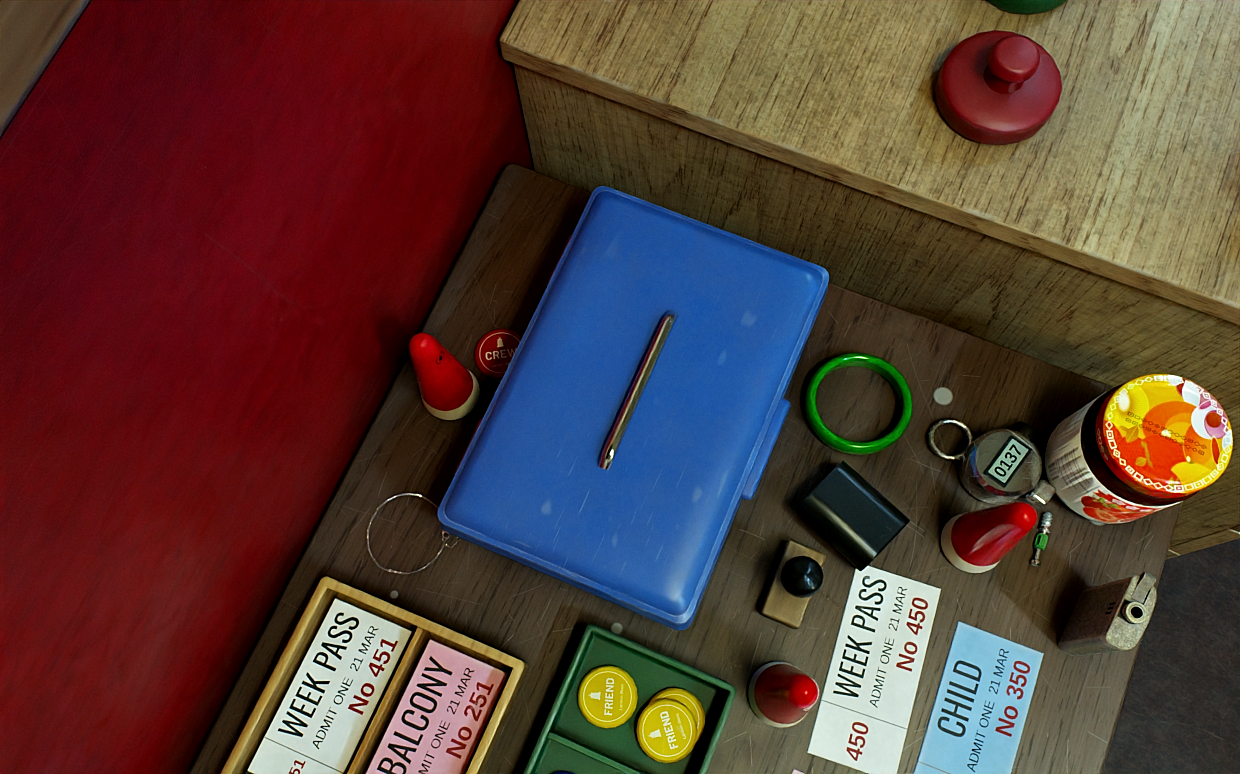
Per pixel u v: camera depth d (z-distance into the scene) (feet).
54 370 1.353
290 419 2.073
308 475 2.270
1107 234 2.154
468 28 2.152
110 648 1.768
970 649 2.314
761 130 2.231
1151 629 4.752
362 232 2.047
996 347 2.505
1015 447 2.326
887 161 2.207
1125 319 2.402
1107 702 2.284
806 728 2.277
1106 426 2.102
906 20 2.297
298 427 2.123
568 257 2.301
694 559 2.110
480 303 2.554
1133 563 2.364
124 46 1.244
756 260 2.283
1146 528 2.385
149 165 1.371
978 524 2.179
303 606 2.362
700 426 2.183
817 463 2.434
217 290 1.640
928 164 2.203
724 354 2.226
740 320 2.246
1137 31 2.281
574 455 2.170
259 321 1.802
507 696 2.195
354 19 1.714
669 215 2.325
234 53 1.449
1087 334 2.534
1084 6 2.300
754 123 2.236
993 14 2.298
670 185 2.675
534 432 2.185
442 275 2.567
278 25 1.521
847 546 2.279
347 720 2.241
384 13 1.800
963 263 2.455
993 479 2.309
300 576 2.381
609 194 2.339
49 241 1.253
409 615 2.243
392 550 2.393
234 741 2.287
